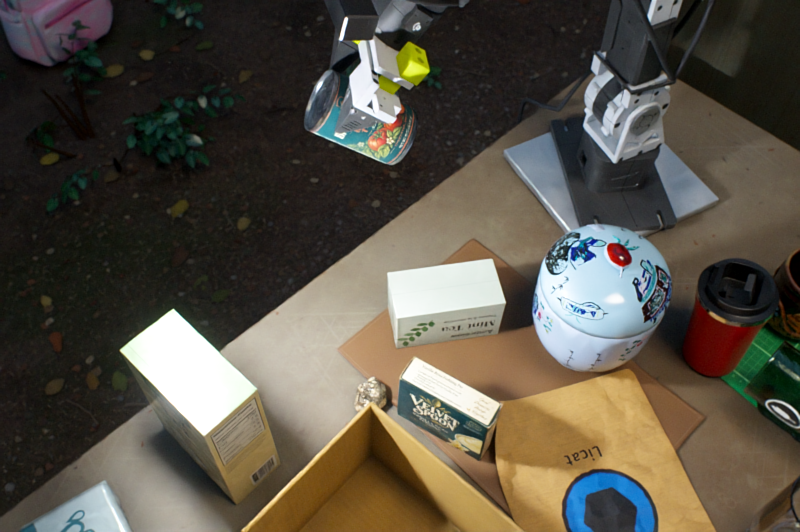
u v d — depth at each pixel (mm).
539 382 944
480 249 1057
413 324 926
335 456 792
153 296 2151
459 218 1091
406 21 709
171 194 2361
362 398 913
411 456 799
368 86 704
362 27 660
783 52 1218
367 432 829
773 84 1264
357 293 1021
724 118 1201
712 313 853
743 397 935
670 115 1204
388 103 716
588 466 883
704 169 1142
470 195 1115
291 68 2678
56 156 2443
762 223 1085
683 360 964
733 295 870
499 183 1128
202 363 750
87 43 2459
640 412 919
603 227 866
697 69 1358
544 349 969
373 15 656
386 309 1003
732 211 1097
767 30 1217
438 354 966
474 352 967
